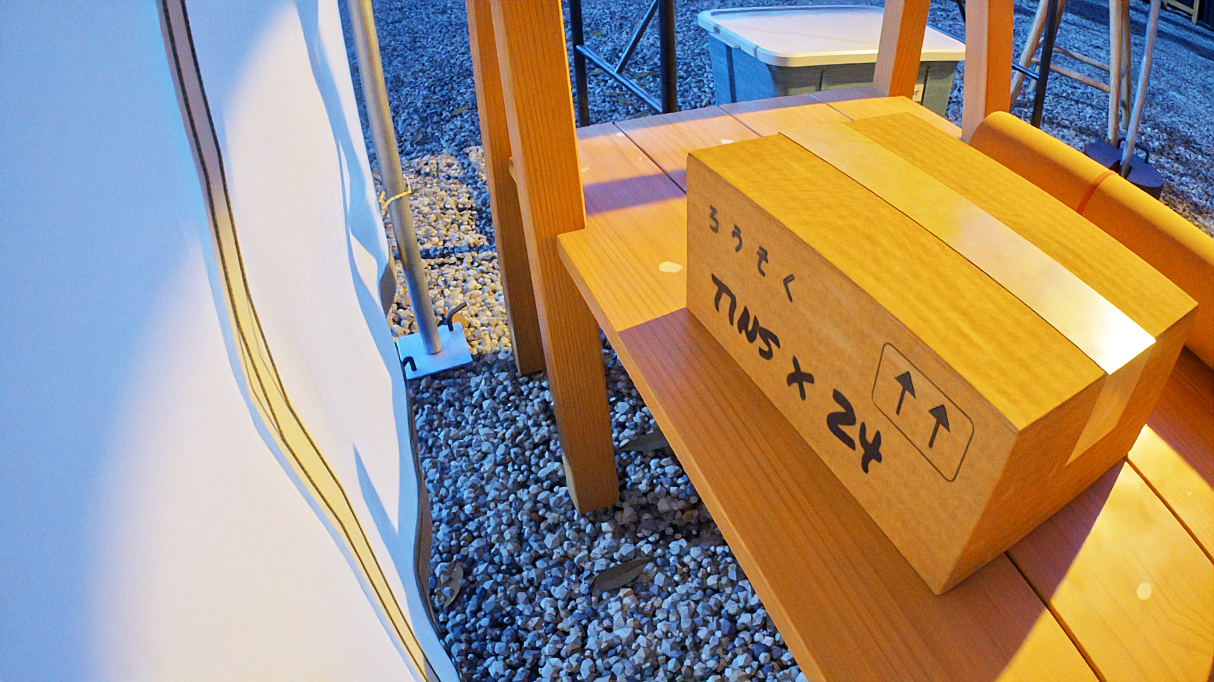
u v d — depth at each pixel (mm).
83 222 89
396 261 1110
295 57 391
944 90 1176
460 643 609
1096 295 281
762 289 371
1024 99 1638
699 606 628
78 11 82
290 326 282
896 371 284
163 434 116
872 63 1097
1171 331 263
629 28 2110
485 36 576
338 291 450
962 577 293
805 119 714
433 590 673
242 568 143
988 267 301
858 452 328
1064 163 466
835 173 376
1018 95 1642
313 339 349
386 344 583
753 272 374
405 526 488
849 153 395
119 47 97
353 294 514
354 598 214
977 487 251
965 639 275
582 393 635
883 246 317
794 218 339
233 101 244
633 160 648
